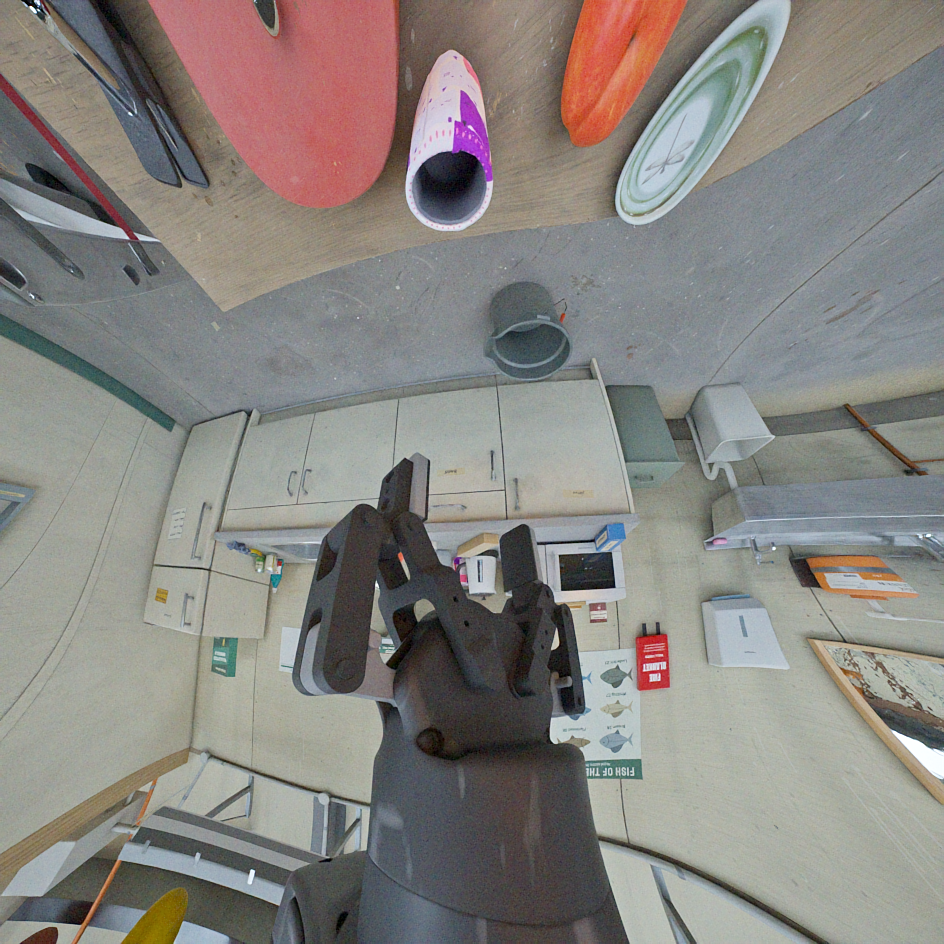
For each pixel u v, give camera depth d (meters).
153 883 1.759
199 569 1.568
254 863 1.127
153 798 2.016
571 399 1.427
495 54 0.262
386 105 0.235
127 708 1.527
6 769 1.225
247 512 1.662
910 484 1.123
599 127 0.254
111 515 1.544
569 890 0.056
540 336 1.312
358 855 0.114
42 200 0.692
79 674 1.355
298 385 1.770
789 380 1.417
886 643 1.239
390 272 1.118
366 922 0.063
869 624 1.265
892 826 1.108
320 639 0.080
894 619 1.261
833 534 1.360
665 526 1.656
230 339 1.390
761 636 1.228
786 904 1.089
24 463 1.235
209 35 0.226
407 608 0.126
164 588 1.593
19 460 1.225
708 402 1.485
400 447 1.555
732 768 1.192
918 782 1.129
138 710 1.578
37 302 0.483
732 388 1.449
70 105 0.316
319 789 1.588
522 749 0.077
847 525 1.316
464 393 1.577
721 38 0.260
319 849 1.473
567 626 0.160
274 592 1.973
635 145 0.293
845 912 1.076
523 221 0.376
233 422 1.896
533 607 0.149
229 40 0.225
